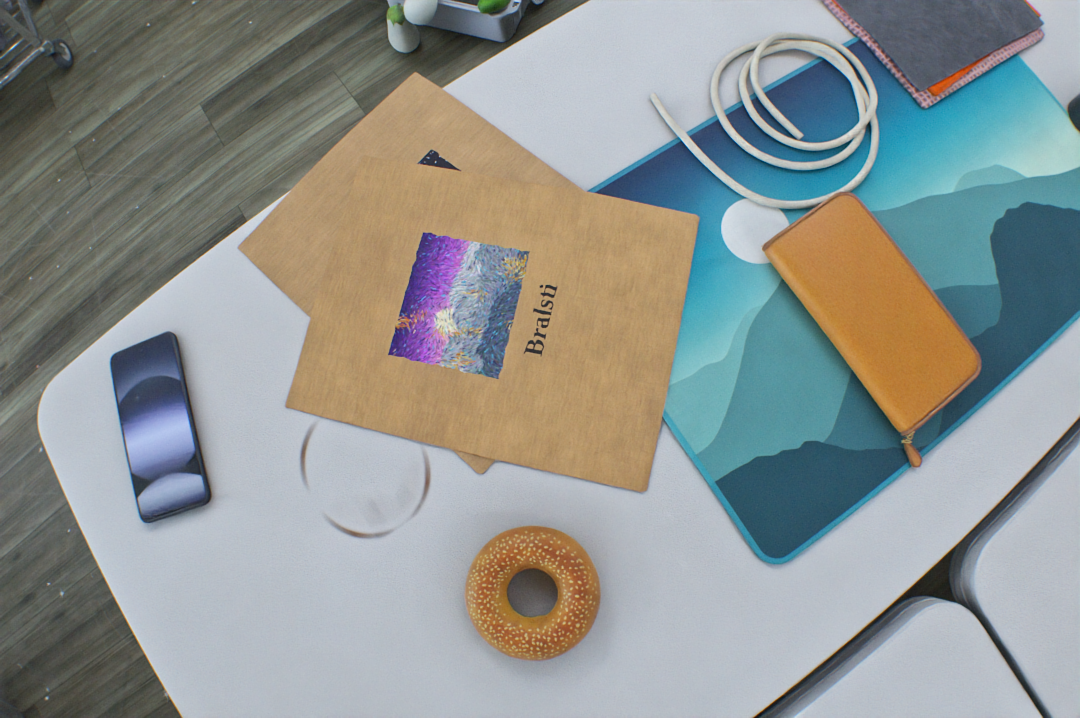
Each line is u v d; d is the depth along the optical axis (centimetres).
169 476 53.1
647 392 53.0
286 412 54.6
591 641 49.7
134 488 53.0
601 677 49.1
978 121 56.8
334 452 53.7
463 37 159.3
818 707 47.6
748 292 54.4
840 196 53.3
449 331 55.1
